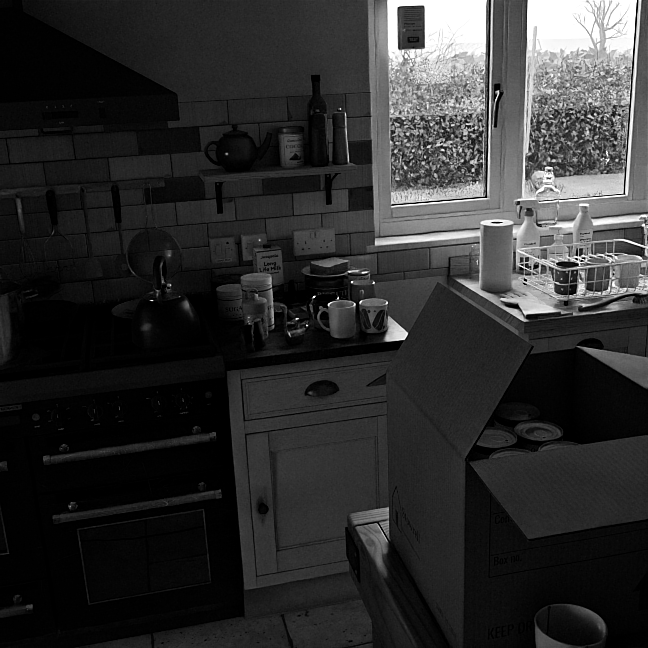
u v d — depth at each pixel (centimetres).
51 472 225.2
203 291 283.8
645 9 304.9
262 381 232.2
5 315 217.3
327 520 251.3
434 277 303.4
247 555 247.4
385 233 306.1
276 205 280.9
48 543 231.0
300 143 266.0
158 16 255.7
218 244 276.1
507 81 300.3
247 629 256.0
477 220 313.3
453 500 105.2
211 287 271.5
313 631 253.8
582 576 109.0
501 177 310.7
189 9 257.3
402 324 305.8
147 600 243.7
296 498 246.6
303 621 258.6
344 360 236.3
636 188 325.4
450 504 106.5
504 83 300.3
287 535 249.5
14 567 230.7
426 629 117.0
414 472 121.0
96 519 232.4
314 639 250.2
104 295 276.0
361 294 255.9
